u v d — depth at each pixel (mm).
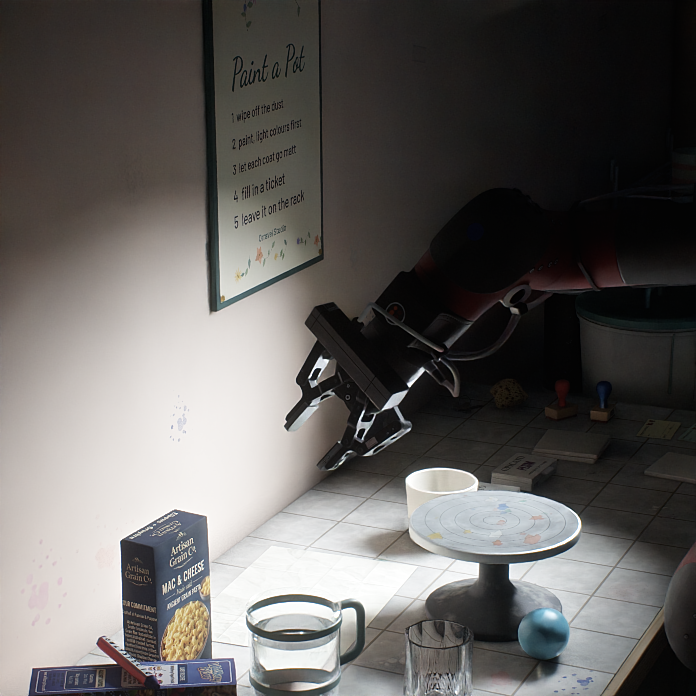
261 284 2394
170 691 1713
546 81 3417
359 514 2529
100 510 2098
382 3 2676
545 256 1782
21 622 1971
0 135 1836
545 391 3408
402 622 2182
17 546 1948
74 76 1948
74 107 1954
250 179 2331
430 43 2865
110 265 2058
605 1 3709
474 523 2163
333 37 2534
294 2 2390
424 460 2745
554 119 3487
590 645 2116
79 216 1987
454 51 2964
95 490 2082
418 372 1810
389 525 2488
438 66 2907
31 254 1910
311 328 1782
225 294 2303
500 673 2048
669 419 2928
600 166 3807
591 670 2053
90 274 2021
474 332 3204
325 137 2546
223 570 2340
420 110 2858
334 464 1848
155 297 2159
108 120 2020
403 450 2790
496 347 1801
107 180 2032
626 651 2100
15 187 1870
